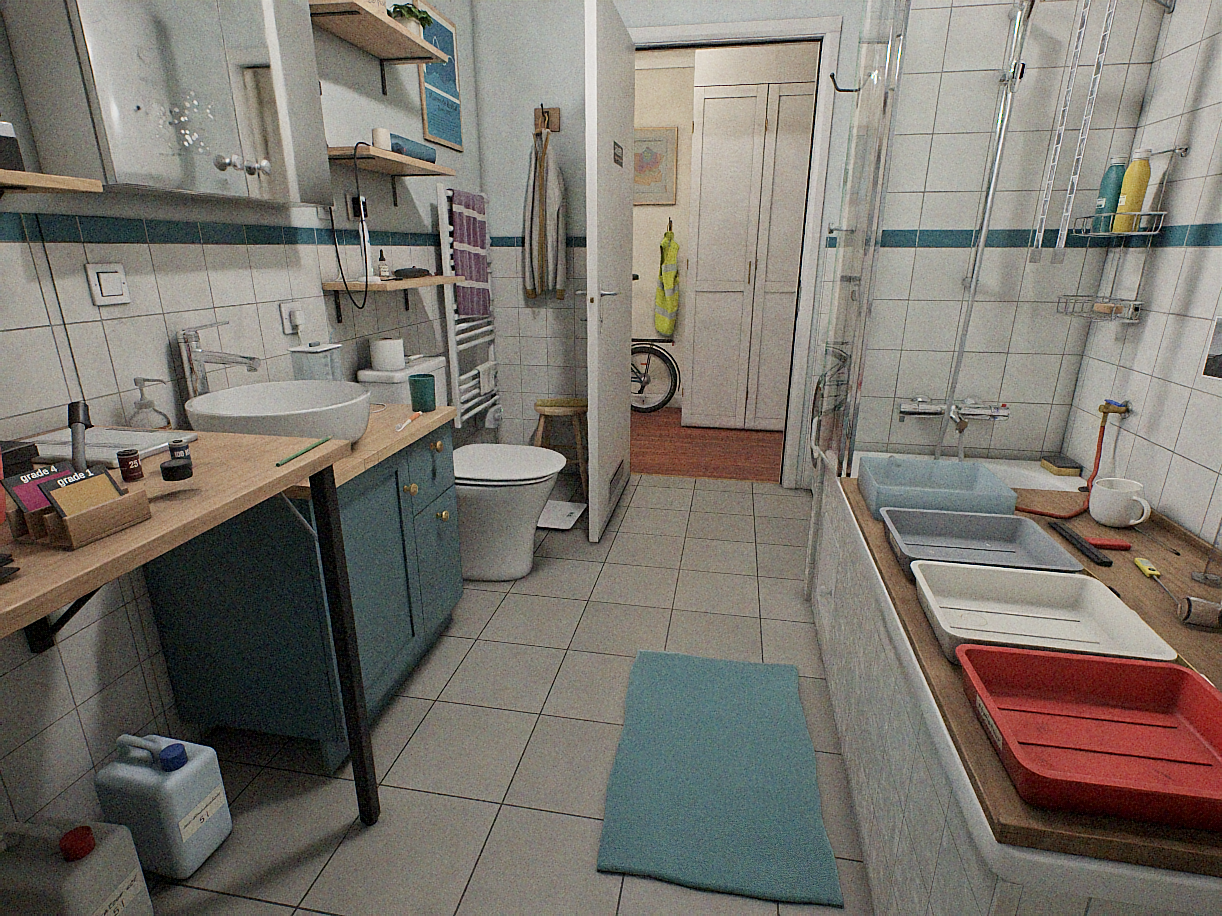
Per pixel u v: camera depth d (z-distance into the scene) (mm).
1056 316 1886
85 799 1354
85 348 1290
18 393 1179
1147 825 720
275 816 1428
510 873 1300
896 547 1315
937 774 933
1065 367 1923
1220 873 678
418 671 1915
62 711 1294
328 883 1279
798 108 3828
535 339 3400
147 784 1224
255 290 1734
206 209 1570
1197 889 675
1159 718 878
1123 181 1599
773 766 1562
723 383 4407
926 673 982
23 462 957
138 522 822
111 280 1322
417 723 1706
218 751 1611
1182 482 1463
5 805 1202
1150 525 1501
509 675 1899
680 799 1467
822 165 2904
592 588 2385
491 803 1462
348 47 2086
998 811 736
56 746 1287
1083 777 704
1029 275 1867
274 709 1505
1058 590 1143
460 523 2335
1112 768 793
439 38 2657
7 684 1191
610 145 2493
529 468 2268
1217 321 1387
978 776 784
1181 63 1559
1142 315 1643
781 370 4310
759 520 2989
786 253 4083
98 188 1101
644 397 5130
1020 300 1890
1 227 1136
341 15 1828
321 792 1491
